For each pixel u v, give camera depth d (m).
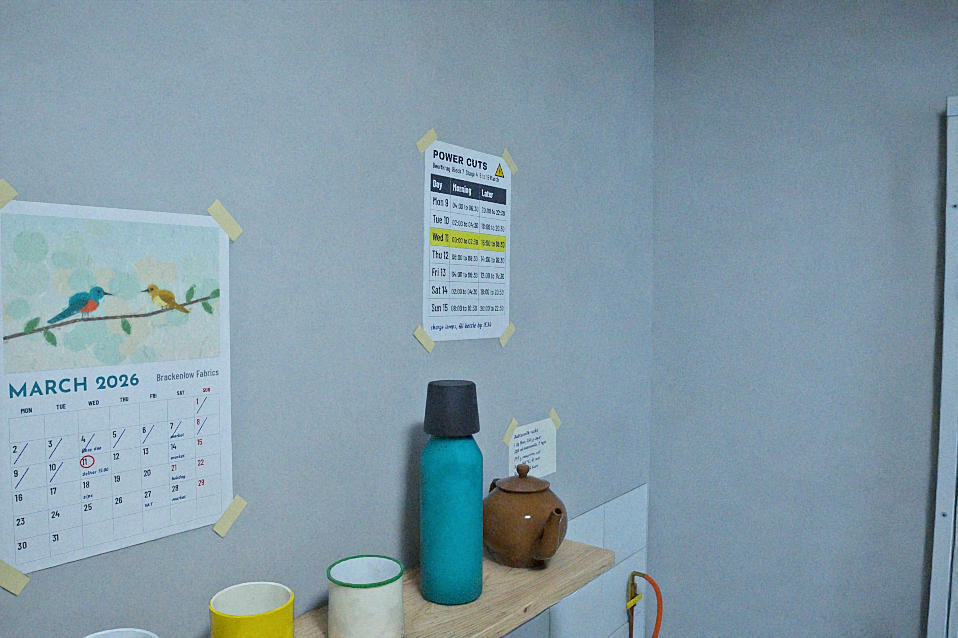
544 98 1.256
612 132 1.455
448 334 1.071
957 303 1.199
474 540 0.891
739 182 1.488
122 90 0.680
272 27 0.812
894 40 1.291
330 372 0.897
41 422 0.631
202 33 0.744
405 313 1.000
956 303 1.200
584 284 1.383
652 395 1.630
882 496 1.330
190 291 0.744
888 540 1.324
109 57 0.669
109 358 0.678
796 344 1.425
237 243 0.788
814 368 1.404
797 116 1.408
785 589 1.450
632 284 1.543
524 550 0.983
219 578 0.780
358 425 0.937
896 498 1.315
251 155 0.798
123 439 0.691
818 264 1.394
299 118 0.847
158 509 0.721
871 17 1.313
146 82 0.699
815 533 1.410
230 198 0.779
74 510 0.655
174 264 0.728
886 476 1.325
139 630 0.612
